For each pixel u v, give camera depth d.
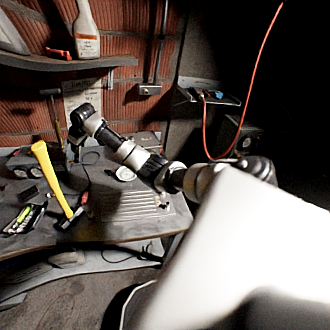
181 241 0.125
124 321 0.773
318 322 0.051
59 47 0.577
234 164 0.286
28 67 0.443
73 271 0.934
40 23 0.531
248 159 0.274
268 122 0.955
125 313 0.797
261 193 0.160
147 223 0.660
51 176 0.412
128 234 0.611
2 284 0.862
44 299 0.971
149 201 0.721
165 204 0.694
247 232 0.125
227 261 0.106
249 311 0.077
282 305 0.064
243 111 0.627
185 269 0.100
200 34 0.684
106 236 0.586
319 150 0.824
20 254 0.490
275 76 0.982
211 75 0.873
